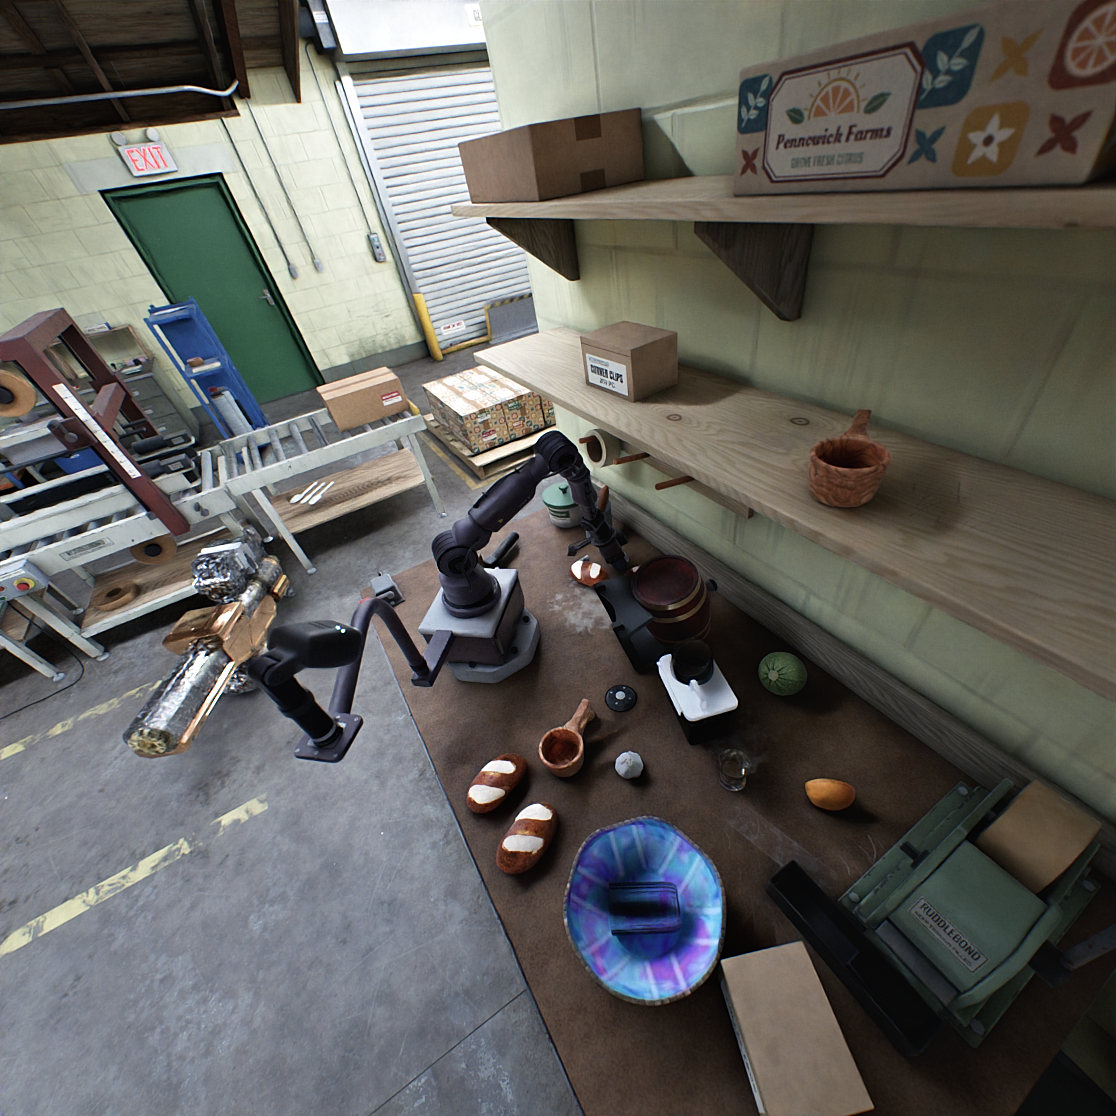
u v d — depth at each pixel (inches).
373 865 65.50
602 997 27.42
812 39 23.11
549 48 37.08
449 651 43.40
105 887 67.91
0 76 137.25
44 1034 56.30
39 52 132.01
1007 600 18.06
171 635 80.47
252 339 205.80
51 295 167.06
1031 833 24.51
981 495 22.76
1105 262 18.60
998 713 31.03
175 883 67.10
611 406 35.80
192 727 73.42
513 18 38.80
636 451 51.13
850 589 36.58
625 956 28.05
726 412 32.63
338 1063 51.16
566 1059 25.74
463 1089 48.52
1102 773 27.34
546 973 28.54
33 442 88.63
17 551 89.07
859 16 21.32
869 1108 20.72
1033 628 17.01
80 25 130.02
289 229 190.12
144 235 174.69
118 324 179.06
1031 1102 32.02
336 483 127.30
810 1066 21.83
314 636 19.88
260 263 191.99
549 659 46.10
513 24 39.10
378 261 210.36
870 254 25.18
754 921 29.10
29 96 145.54
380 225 204.32
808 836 32.11
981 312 22.45
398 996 54.69
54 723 92.00
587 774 37.22
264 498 103.47
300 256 196.00
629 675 43.54
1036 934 21.74
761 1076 21.80
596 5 31.99
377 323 222.14
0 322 164.25
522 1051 50.02
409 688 45.68
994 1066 23.64
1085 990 25.16
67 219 160.44
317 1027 53.58
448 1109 47.63
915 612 32.75
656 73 30.62
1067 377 21.00
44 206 156.66
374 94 182.59
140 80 154.30
